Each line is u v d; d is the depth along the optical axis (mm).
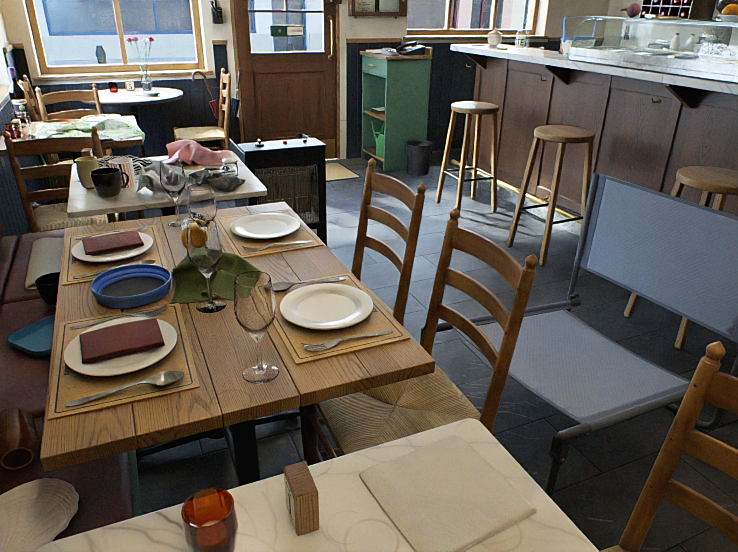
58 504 1121
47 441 896
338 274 1464
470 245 1470
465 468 853
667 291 2084
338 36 5005
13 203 3170
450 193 4570
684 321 2491
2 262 2164
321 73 5095
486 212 4171
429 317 1621
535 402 2193
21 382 1490
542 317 2299
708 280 1940
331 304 1290
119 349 1083
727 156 2737
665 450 1003
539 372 1921
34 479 1190
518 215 3468
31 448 1196
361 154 5514
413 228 1744
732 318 1890
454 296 2972
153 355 1084
